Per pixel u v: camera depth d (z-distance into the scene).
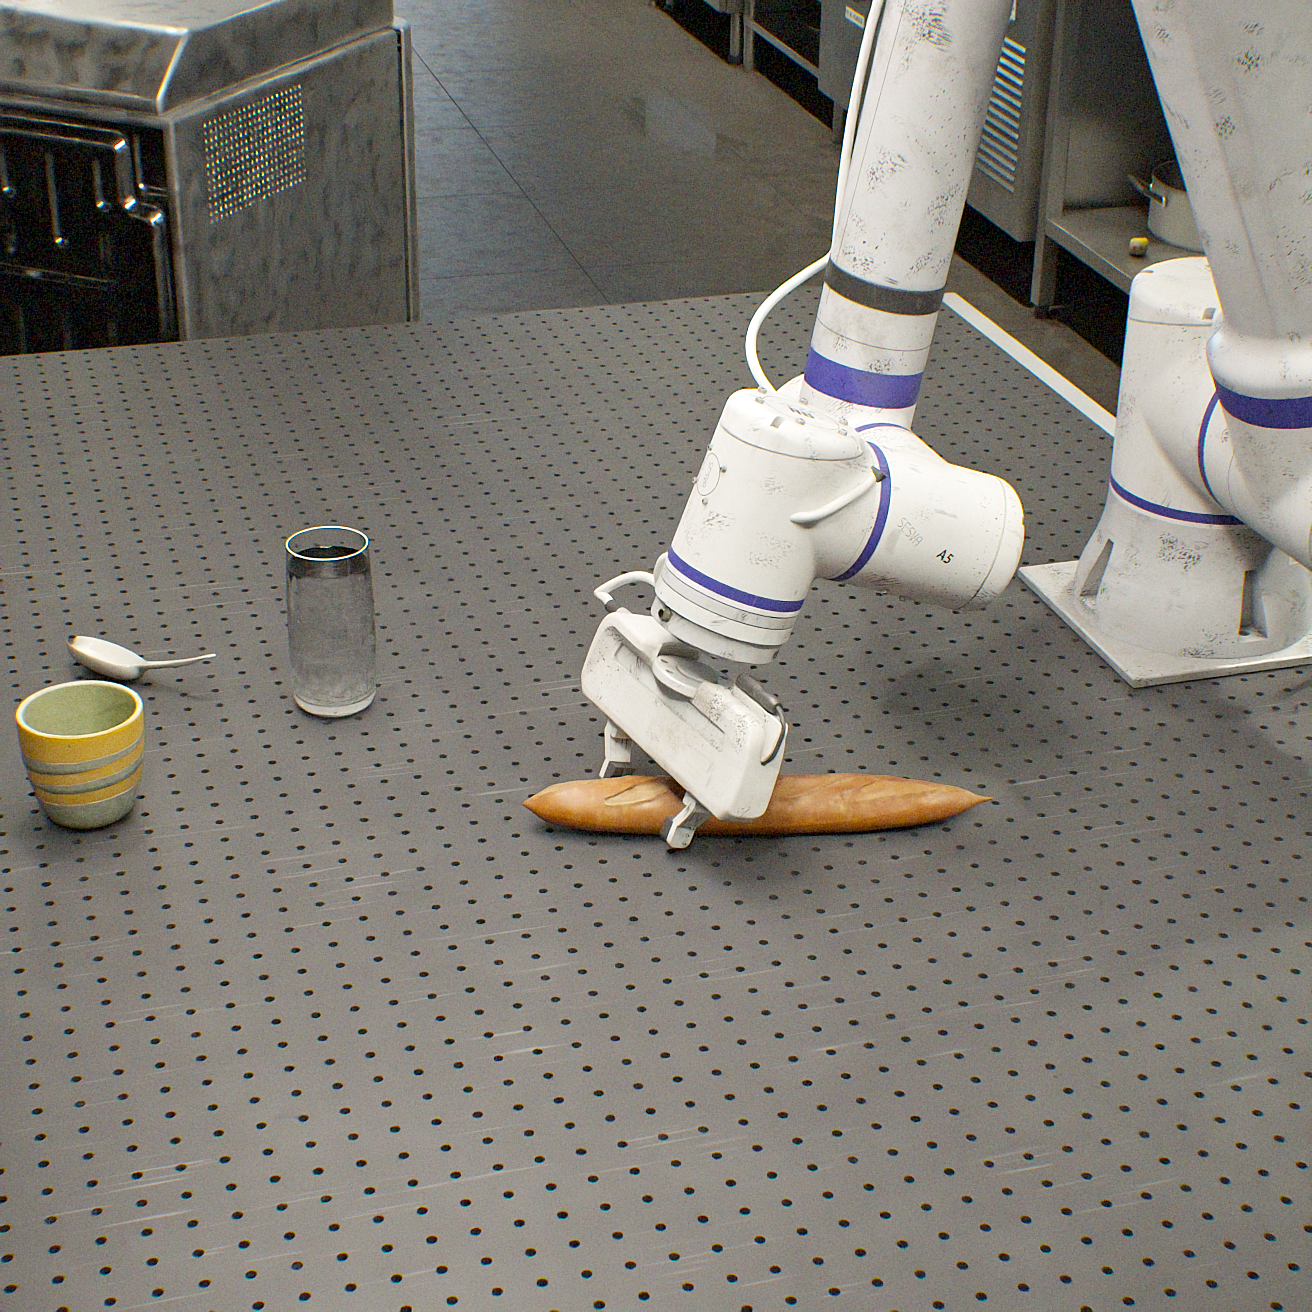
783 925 1.636
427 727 1.876
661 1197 1.385
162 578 2.109
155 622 2.033
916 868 1.703
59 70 3.063
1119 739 1.875
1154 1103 1.469
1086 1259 1.344
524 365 2.596
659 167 6.053
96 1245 1.343
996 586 1.707
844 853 1.720
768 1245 1.350
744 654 1.661
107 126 3.078
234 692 1.923
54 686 1.744
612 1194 1.386
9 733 1.859
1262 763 1.844
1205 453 1.863
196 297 3.131
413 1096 1.465
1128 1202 1.387
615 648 1.758
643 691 1.728
